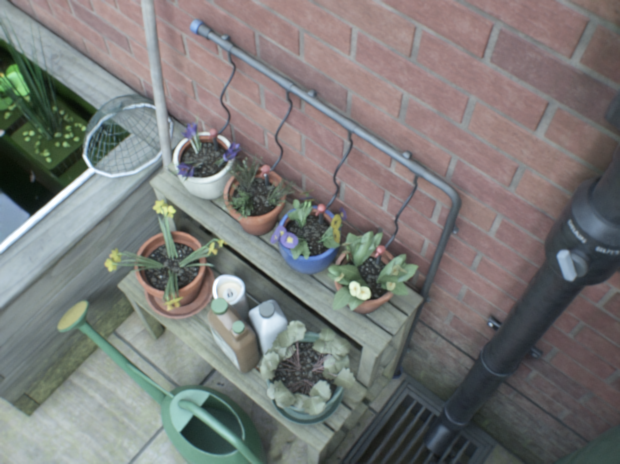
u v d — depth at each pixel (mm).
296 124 1415
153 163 1732
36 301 1680
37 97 1813
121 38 1682
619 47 789
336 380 1495
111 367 2058
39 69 1767
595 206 859
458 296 1496
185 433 1966
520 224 1155
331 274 1372
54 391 2024
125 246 1868
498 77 946
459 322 1579
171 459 1937
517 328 1202
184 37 1470
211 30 1328
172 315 1730
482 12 887
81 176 1694
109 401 2011
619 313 1152
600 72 830
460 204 1185
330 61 1177
